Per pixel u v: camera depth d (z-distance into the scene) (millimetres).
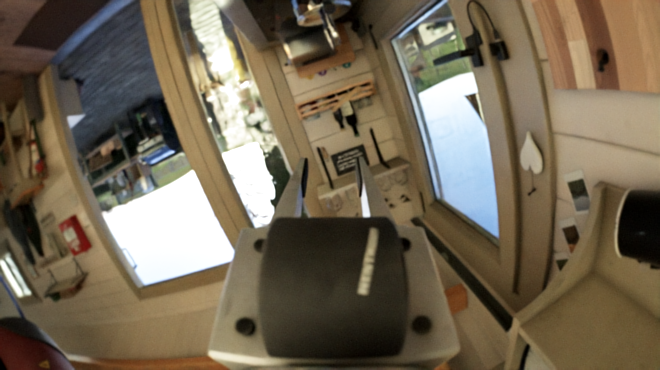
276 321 55
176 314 1691
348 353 57
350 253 63
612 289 251
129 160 3641
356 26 1147
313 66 1325
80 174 1328
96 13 998
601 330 208
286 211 136
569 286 311
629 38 140
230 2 644
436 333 63
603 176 276
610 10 147
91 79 1744
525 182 482
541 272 482
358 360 58
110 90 2279
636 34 127
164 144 3654
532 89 370
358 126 1477
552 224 429
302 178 168
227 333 62
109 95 2385
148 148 3632
